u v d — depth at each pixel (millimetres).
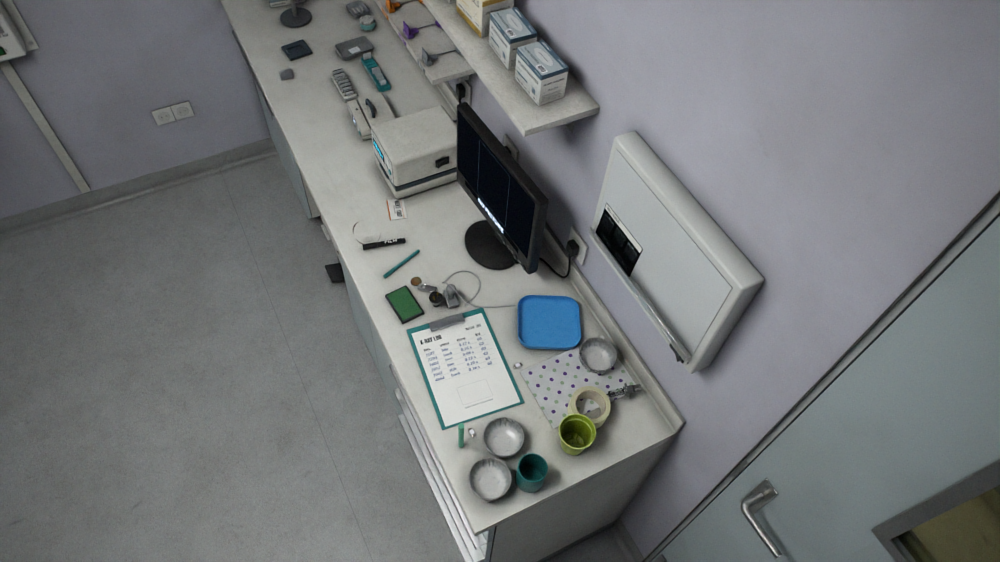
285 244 3192
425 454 2067
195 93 3064
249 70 2794
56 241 3154
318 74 2522
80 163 3065
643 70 1368
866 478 1210
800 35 992
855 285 1068
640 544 2344
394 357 1872
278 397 2758
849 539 1313
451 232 2125
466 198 2206
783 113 1076
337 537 2460
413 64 2573
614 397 1827
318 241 3209
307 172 2244
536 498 1668
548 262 2073
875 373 1103
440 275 2032
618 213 1549
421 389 1821
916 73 853
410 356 1876
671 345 1537
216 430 2669
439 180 2197
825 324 1159
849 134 977
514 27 1579
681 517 1963
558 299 1987
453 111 2435
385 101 2375
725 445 1600
